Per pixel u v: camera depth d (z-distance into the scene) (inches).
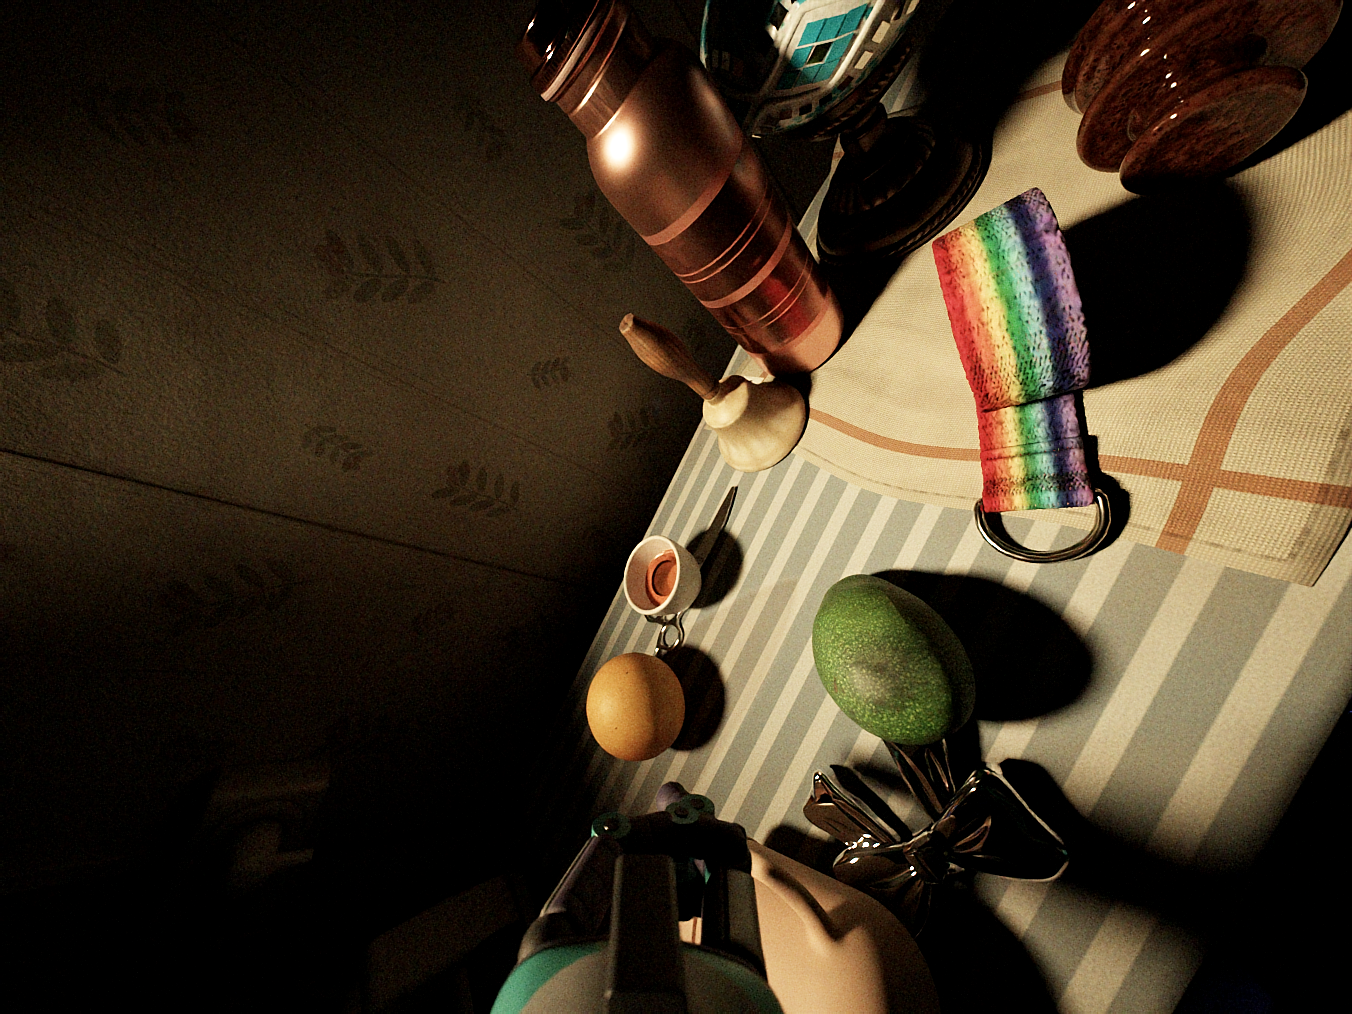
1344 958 15.64
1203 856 5.70
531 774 16.28
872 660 6.63
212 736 12.64
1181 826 5.89
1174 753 6.12
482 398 14.12
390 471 13.19
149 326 9.45
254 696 12.96
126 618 10.73
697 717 11.91
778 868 6.65
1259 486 6.32
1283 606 5.88
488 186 12.34
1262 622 5.95
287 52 9.37
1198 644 6.28
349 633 14.00
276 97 9.48
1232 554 6.30
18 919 11.35
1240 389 6.74
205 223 9.45
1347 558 5.65
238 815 12.46
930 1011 6.03
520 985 3.62
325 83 9.84
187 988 14.56
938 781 7.37
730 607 12.31
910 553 9.41
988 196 10.77
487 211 12.52
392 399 12.62
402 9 10.19
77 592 10.09
